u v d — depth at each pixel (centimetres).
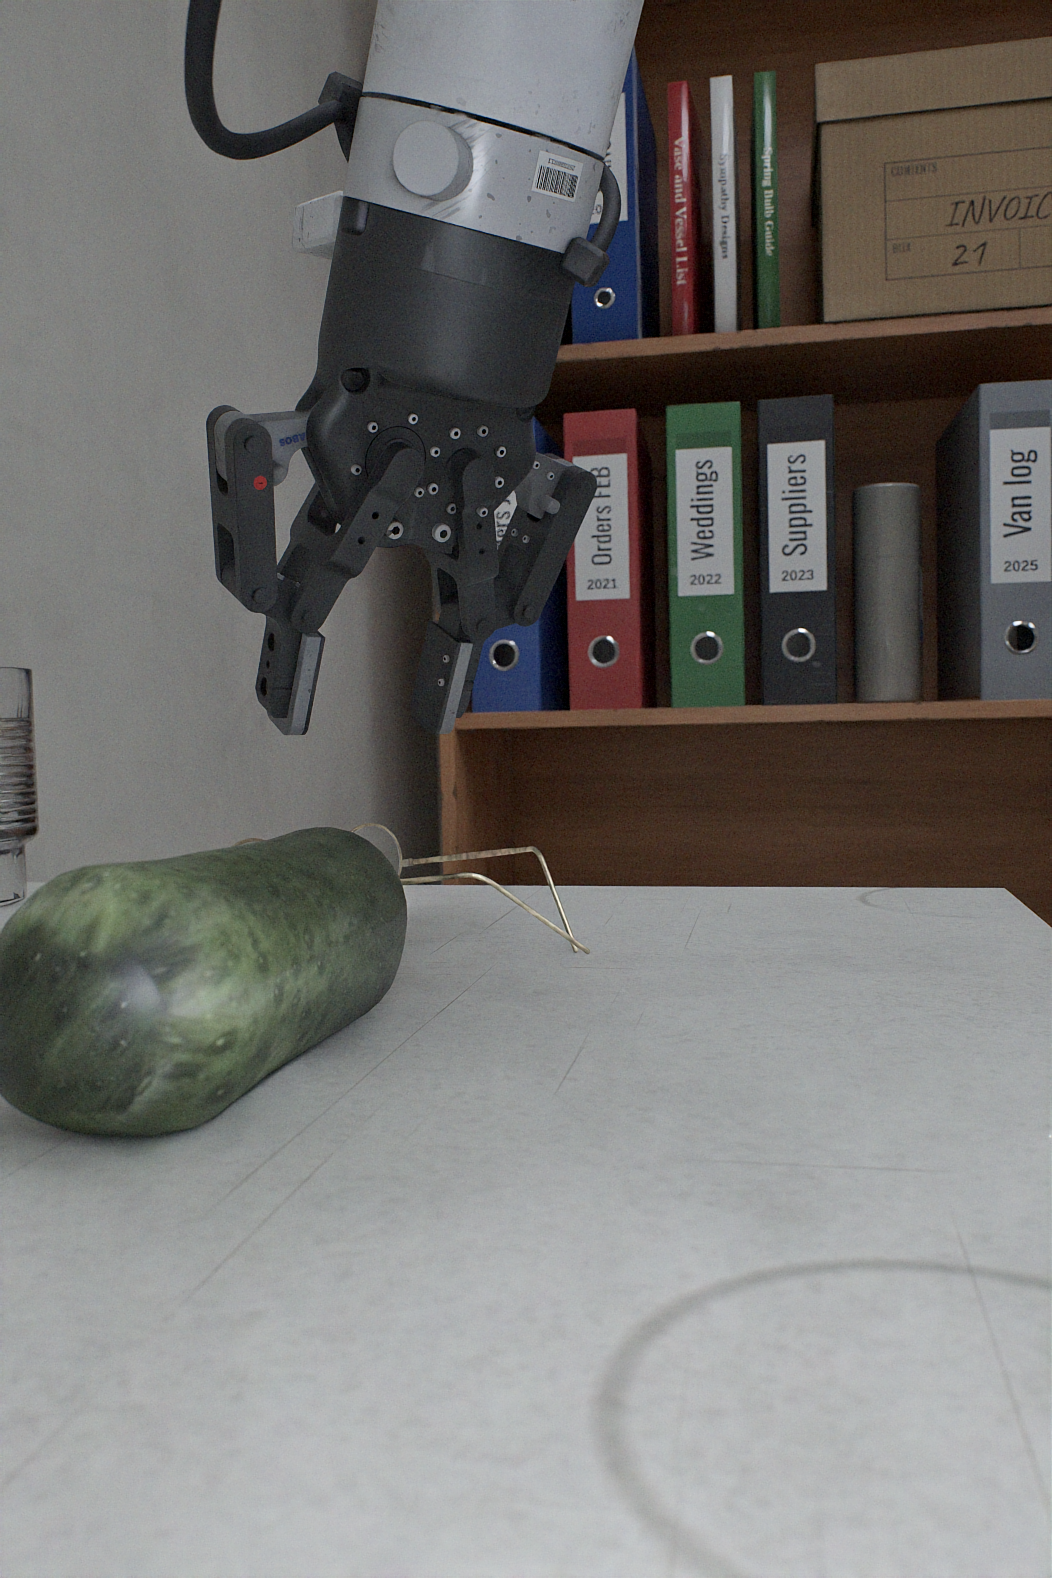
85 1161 22.6
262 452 36.9
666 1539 11.9
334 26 132.8
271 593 39.2
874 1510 12.2
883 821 156.2
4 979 22.1
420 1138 23.5
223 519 38.5
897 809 155.7
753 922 46.1
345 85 37.0
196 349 100.8
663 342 130.0
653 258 150.5
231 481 37.1
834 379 141.7
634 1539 11.9
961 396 150.7
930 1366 14.9
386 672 148.2
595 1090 26.2
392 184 34.8
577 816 164.3
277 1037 24.6
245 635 109.5
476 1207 20.1
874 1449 13.3
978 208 122.4
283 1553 11.8
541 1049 29.5
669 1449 13.4
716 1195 20.4
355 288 36.4
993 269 122.5
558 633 147.2
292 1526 12.2
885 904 49.4
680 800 161.4
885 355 132.2
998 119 121.4
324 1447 13.6
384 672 147.4
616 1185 20.9
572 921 47.3
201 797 100.9
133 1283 17.6
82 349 84.2
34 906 22.8
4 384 75.7
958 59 121.5
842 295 125.6
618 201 39.9
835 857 157.7
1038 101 120.6
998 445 123.8
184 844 98.0
